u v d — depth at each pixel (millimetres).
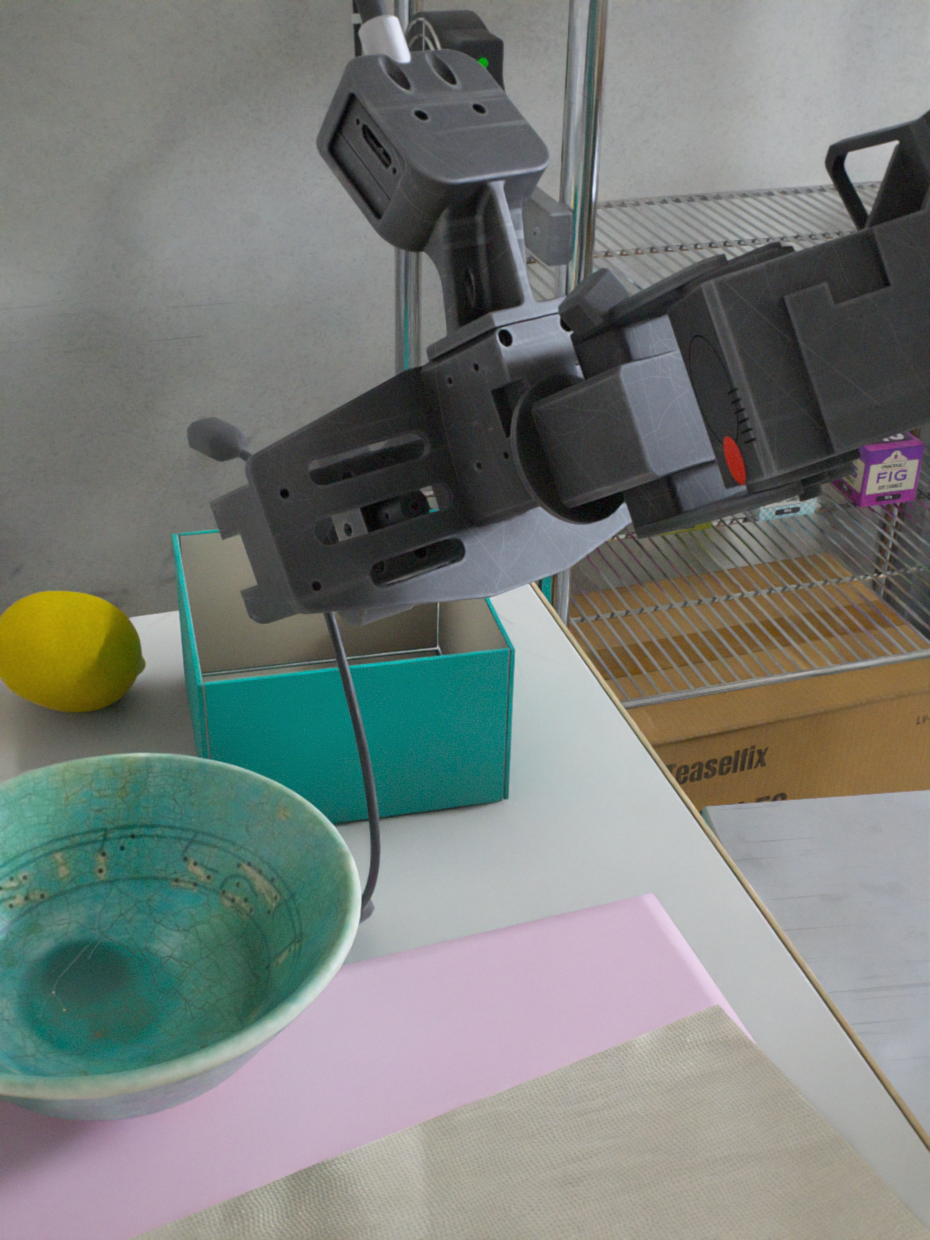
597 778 654
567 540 433
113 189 1381
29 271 1395
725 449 343
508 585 417
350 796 616
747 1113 498
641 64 1473
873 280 325
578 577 1757
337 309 1504
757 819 768
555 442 383
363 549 391
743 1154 484
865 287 325
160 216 1406
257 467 377
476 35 1049
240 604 700
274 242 1451
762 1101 502
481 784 628
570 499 384
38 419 1467
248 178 1413
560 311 364
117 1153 481
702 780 1367
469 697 604
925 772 1464
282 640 715
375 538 394
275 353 1507
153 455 1522
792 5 1490
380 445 1594
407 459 423
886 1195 471
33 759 658
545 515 429
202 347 1481
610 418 366
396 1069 512
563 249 976
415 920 576
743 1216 464
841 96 1554
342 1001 539
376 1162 478
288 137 1405
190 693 653
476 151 389
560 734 681
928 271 323
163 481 1539
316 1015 533
